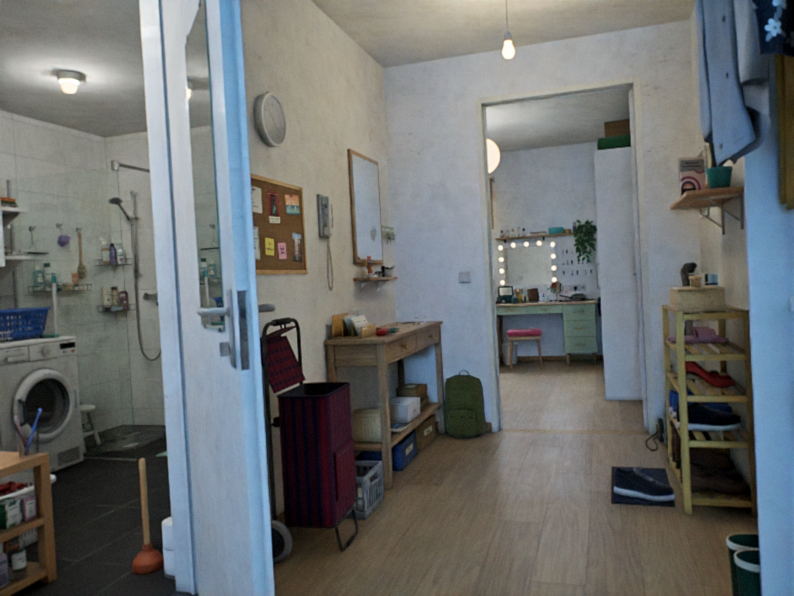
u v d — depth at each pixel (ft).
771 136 4.845
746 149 3.558
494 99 14.585
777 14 2.359
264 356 8.487
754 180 4.889
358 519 9.820
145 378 17.719
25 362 12.816
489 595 7.277
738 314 9.044
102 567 8.590
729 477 9.721
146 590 7.853
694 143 13.423
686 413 9.279
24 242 15.196
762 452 4.940
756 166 4.882
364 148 13.862
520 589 7.377
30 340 13.240
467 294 14.964
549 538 8.752
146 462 13.847
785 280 4.852
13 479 10.179
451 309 15.090
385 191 15.102
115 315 17.925
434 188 15.106
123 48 11.487
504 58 14.518
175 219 7.603
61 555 9.066
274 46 10.128
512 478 11.419
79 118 15.807
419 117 15.152
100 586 8.029
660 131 13.609
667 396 11.356
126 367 17.894
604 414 16.093
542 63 14.275
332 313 11.827
